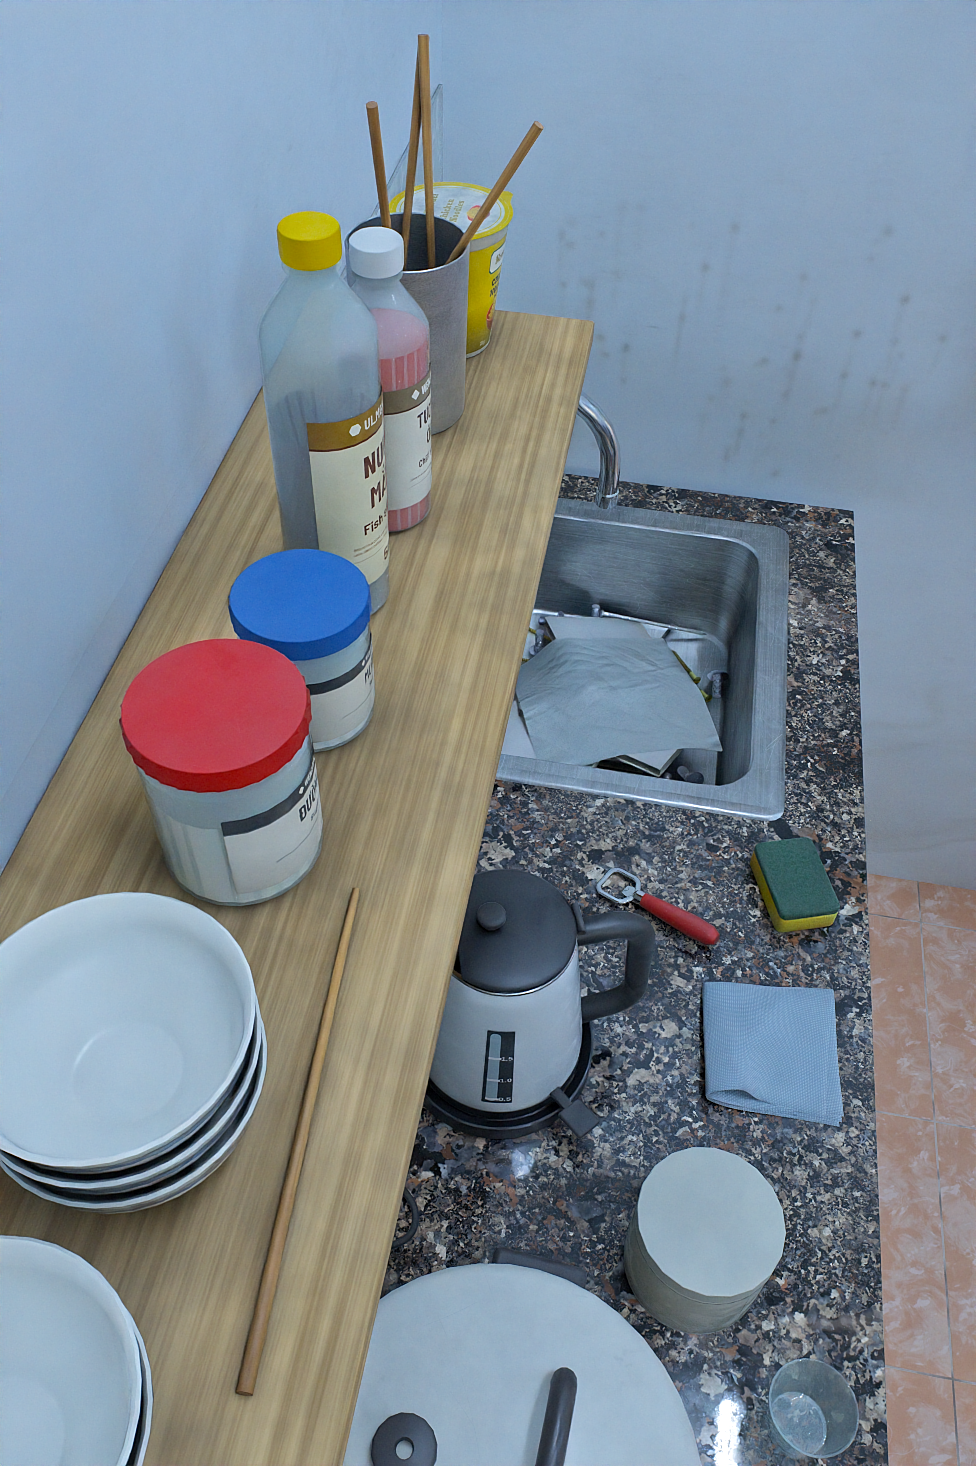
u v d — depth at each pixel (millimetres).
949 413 1611
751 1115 1126
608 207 1487
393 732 696
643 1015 1191
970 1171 1984
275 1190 522
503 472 859
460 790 669
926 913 2312
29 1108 477
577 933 1004
